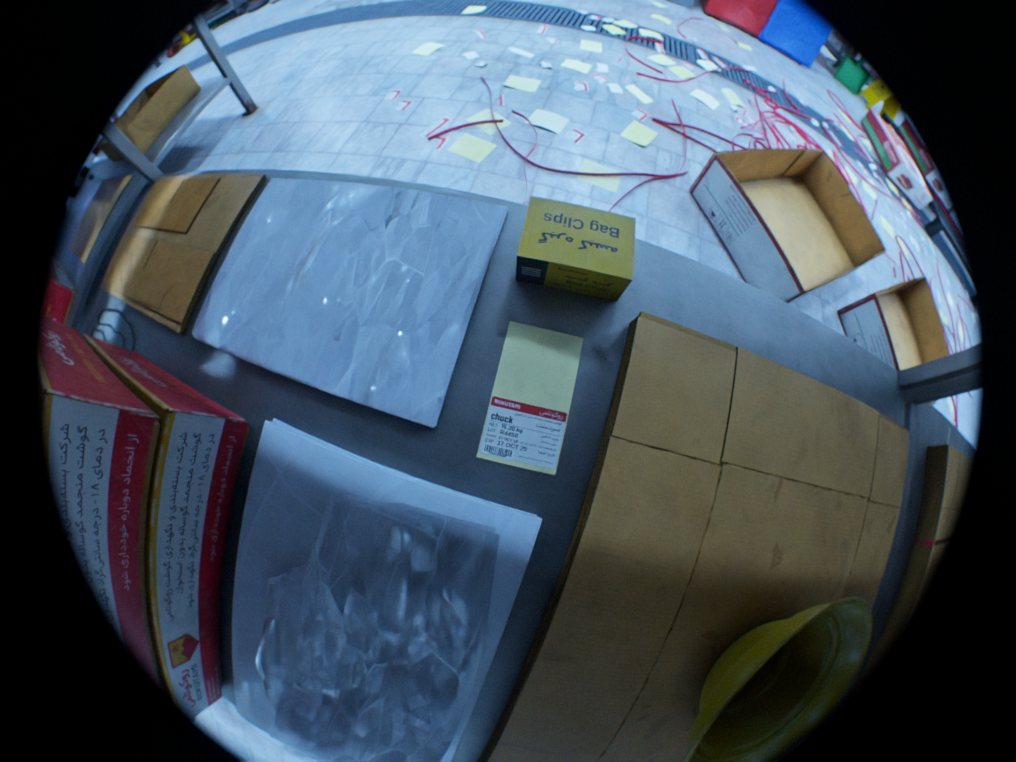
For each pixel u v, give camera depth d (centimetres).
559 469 41.6
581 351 44.8
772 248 58.7
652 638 32.0
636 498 35.9
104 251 53.5
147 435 22.6
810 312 70.6
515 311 45.9
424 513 37.0
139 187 57.7
